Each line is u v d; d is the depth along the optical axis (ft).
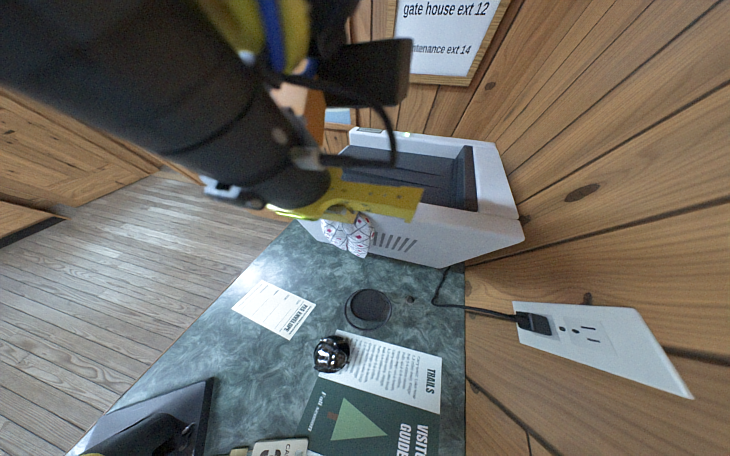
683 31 0.509
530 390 0.544
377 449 0.674
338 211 0.353
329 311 1.014
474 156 0.937
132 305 3.482
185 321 3.309
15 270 3.931
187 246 4.482
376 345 0.904
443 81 1.679
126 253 4.299
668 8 0.572
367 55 0.221
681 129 0.436
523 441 0.511
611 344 0.403
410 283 1.142
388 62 0.222
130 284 3.772
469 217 0.598
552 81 1.058
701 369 0.300
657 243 0.403
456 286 1.135
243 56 0.173
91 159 5.325
